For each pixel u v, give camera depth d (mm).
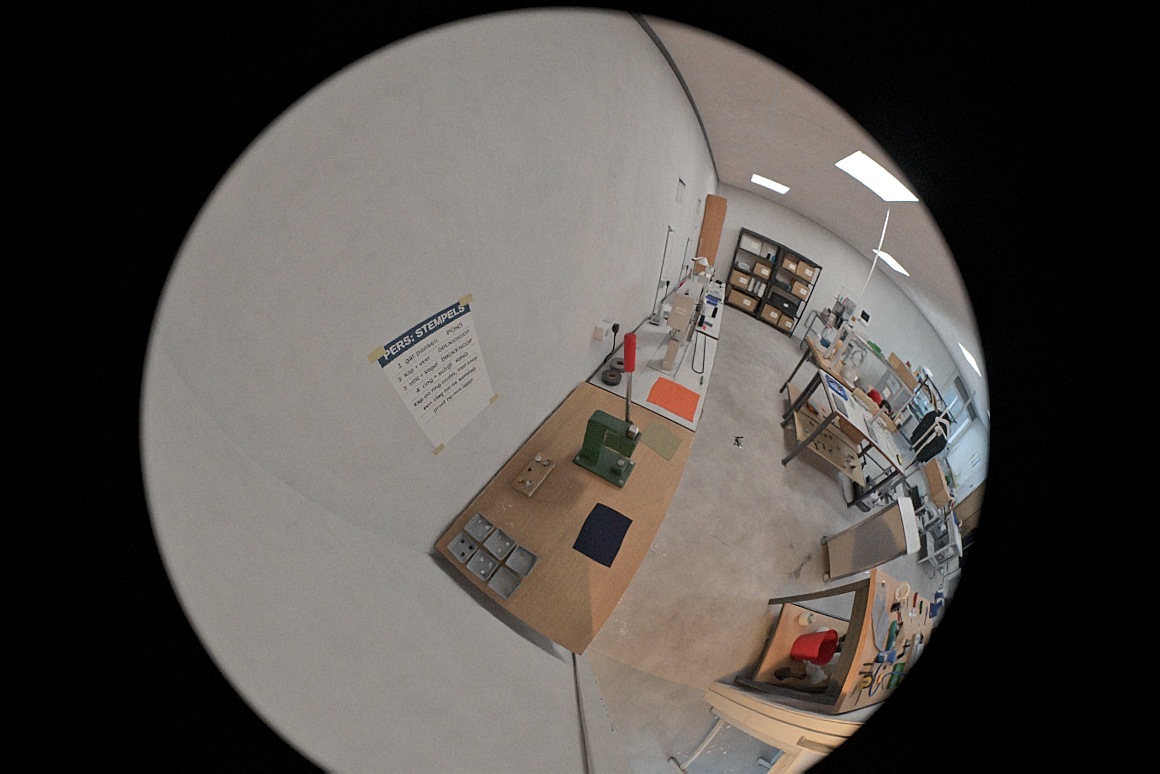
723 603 1020
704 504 1475
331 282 178
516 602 534
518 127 202
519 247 431
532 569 597
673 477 773
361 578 229
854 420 934
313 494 257
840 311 1933
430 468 526
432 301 343
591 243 631
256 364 121
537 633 600
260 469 149
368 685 69
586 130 293
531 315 594
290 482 210
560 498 737
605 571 591
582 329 878
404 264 260
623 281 983
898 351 1401
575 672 398
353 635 116
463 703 126
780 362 2701
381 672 98
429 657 181
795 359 2833
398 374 354
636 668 834
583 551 628
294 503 197
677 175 858
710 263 2617
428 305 341
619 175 512
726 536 1309
